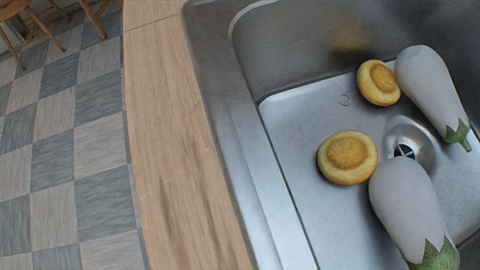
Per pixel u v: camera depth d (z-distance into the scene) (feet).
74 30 5.478
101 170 3.769
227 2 0.859
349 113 1.229
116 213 3.446
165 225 0.537
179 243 0.518
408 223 0.732
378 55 1.317
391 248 0.923
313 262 0.479
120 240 3.261
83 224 3.369
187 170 0.595
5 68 5.150
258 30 0.954
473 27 0.978
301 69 1.229
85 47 5.131
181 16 0.842
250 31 0.936
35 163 3.869
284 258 0.487
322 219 1.005
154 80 0.724
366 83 1.158
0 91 4.787
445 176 1.045
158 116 0.667
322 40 1.108
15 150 4.013
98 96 4.452
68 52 5.117
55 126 4.206
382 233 0.958
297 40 1.065
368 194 1.042
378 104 1.164
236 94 0.676
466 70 1.096
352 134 1.041
